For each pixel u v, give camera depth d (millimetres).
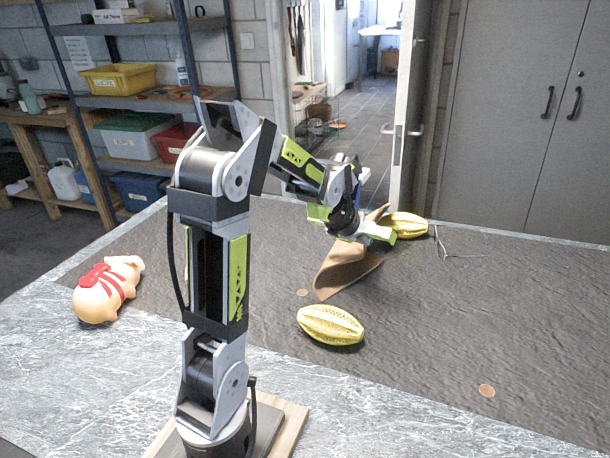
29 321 828
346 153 4093
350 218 709
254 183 428
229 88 2454
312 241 1035
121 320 817
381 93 6287
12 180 3489
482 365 676
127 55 2698
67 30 2205
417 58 1520
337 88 6329
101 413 634
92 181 2726
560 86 1527
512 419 591
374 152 4077
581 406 603
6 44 3061
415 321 772
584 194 1692
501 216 1876
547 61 1501
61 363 727
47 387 683
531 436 568
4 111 2749
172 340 762
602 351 689
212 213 395
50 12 2751
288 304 832
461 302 811
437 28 1930
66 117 2516
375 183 3436
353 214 715
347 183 640
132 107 2316
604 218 1712
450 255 900
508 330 740
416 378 660
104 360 728
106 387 677
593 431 569
